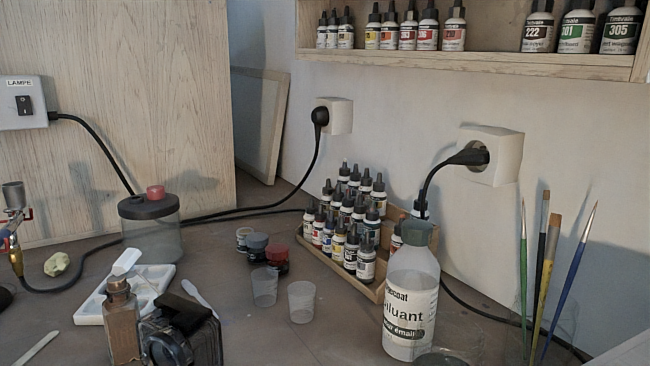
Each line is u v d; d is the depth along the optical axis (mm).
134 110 710
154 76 712
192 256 669
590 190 444
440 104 601
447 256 634
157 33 697
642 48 324
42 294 548
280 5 960
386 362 451
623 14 352
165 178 768
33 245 683
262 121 1046
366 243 580
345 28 682
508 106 510
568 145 456
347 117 777
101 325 500
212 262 652
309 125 929
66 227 702
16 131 630
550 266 383
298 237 722
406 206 696
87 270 621
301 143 973
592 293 458
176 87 736
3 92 581
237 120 1183
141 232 750
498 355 465
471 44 535
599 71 352
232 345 471
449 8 506
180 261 652
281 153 1072
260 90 1061
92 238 723
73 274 609
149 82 711
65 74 644
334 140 852
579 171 451
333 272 630
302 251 693
